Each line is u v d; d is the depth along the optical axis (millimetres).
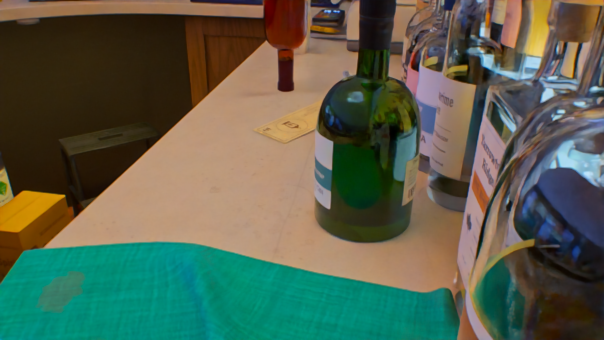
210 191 561
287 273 430
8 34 2132
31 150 2352
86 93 2414
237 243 471
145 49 2413
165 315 382
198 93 2001
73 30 2280
